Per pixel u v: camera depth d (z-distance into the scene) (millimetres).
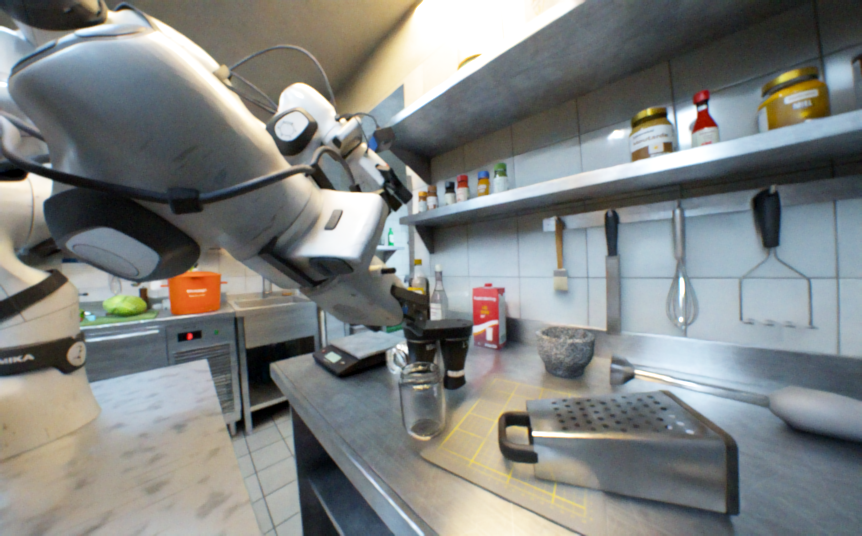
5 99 163
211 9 1073
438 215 840
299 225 174
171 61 109
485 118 762
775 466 253
